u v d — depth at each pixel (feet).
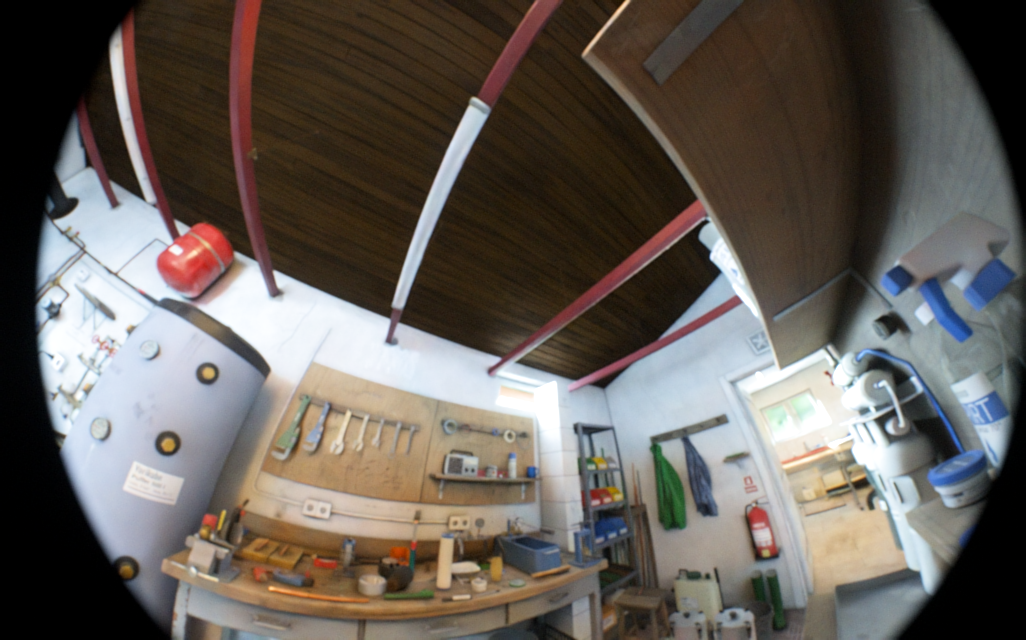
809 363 9.985
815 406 9.415
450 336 6.699
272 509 2.195
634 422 8.225
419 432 4.725
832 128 0.346
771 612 1.577
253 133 2.728
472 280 5.796
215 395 1.716
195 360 1.545
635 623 2.868
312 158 3.435
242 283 3.711
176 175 2.297
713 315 4.848
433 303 5.950
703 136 0.455
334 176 3.778
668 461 6.221
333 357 4.482
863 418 0.739
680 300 7.813
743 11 0.226
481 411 6.012
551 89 3.710
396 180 4.135
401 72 3.045
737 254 0.737
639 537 5.805
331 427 3.653
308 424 3.396
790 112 0.358
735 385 6.215
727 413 5.646
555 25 2.995
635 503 6.105
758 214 0.603
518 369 7.846
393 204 4.385
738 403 5.496
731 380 5.947
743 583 2.896
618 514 5.643
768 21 0.223
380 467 3.801
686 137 0.464
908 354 0.465
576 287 6.550
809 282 0.840
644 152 4.688
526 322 6.946
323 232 4.306
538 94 3.732
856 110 0.279
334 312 5.039
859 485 5.111
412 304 5.842
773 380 11.490
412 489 3.897
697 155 0.494
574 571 2.808
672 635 1.329
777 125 0.392
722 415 5.707
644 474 6.905
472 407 5.926
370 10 2.234
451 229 4.964
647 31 0.305
